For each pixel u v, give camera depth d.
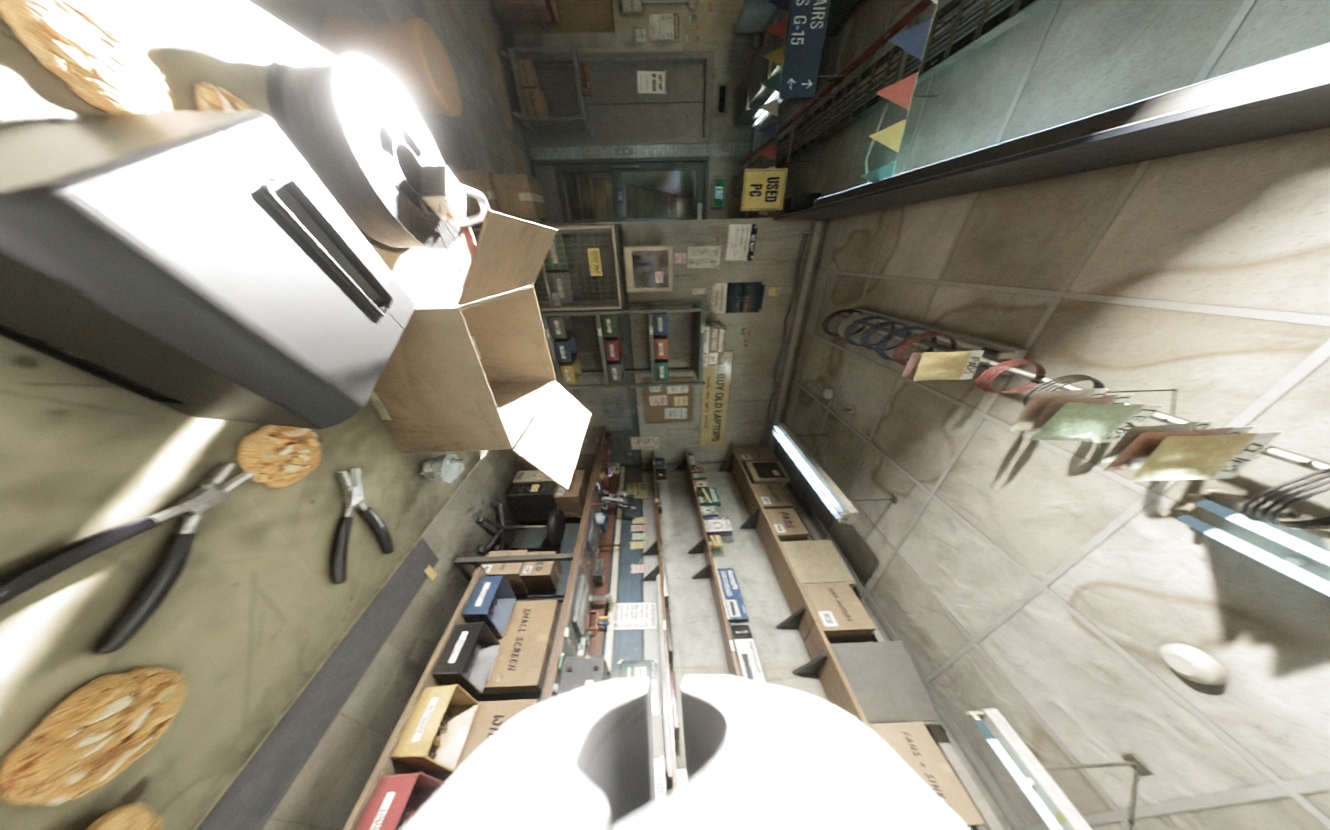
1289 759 0.834
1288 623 0.825
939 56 1.445
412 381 0.384
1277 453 0.675
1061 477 1.266
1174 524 0.997
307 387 0.201
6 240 0.114
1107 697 1.172
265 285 0.181
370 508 0.378
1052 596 1.315
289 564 0.301
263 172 0.190
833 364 2.764
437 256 0.548
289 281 0.195
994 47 1.407
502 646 2.125
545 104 3.889
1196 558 0.960
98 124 0.179
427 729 1.499
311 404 0.208
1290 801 0.836
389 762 1.417
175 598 0.229
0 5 0.176
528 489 3.072
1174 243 0.965
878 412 2.256
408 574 1.805
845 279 2.532
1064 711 1.301
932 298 1.781
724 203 4.655
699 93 4.071
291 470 0.295
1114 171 1.077
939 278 1.730
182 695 0.222
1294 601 0.815
